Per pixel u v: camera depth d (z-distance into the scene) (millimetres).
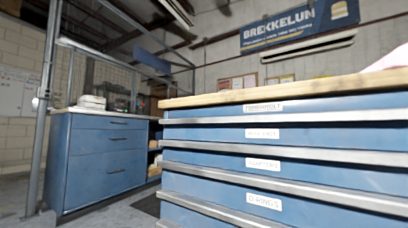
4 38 2414
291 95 336
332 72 2144
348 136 282
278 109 364
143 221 1177
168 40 4428
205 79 3417
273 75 2652
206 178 433
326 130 300
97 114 1317
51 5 1369
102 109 1432
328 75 2165
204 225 423
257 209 354
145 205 1409
